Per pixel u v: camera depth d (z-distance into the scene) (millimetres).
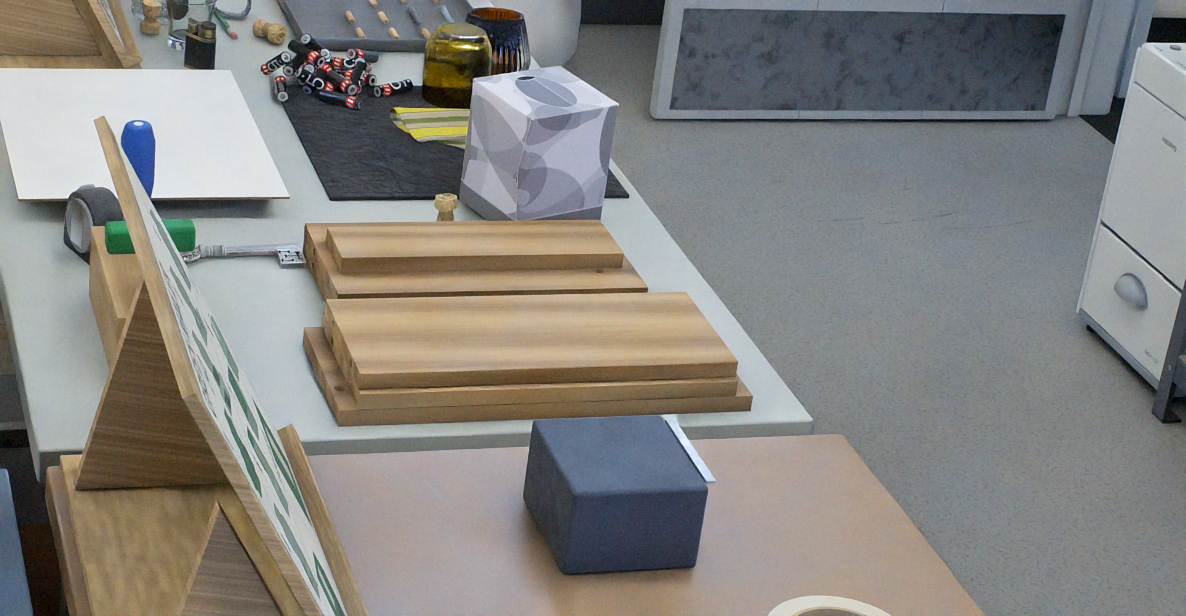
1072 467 3995
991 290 4607
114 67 2770
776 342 4292
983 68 5373
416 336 2162
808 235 4743
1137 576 3698
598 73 5438
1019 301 4575
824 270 4600
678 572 1905
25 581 1788
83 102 2629
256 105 2748
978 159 5228
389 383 2098
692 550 1904
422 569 1866
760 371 2287
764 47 5193
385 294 2272
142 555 1815
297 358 2201
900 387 4188
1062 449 4049
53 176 2442
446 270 2331
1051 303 4584
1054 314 4540
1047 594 3619
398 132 2712
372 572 1853
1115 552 3757
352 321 2174
